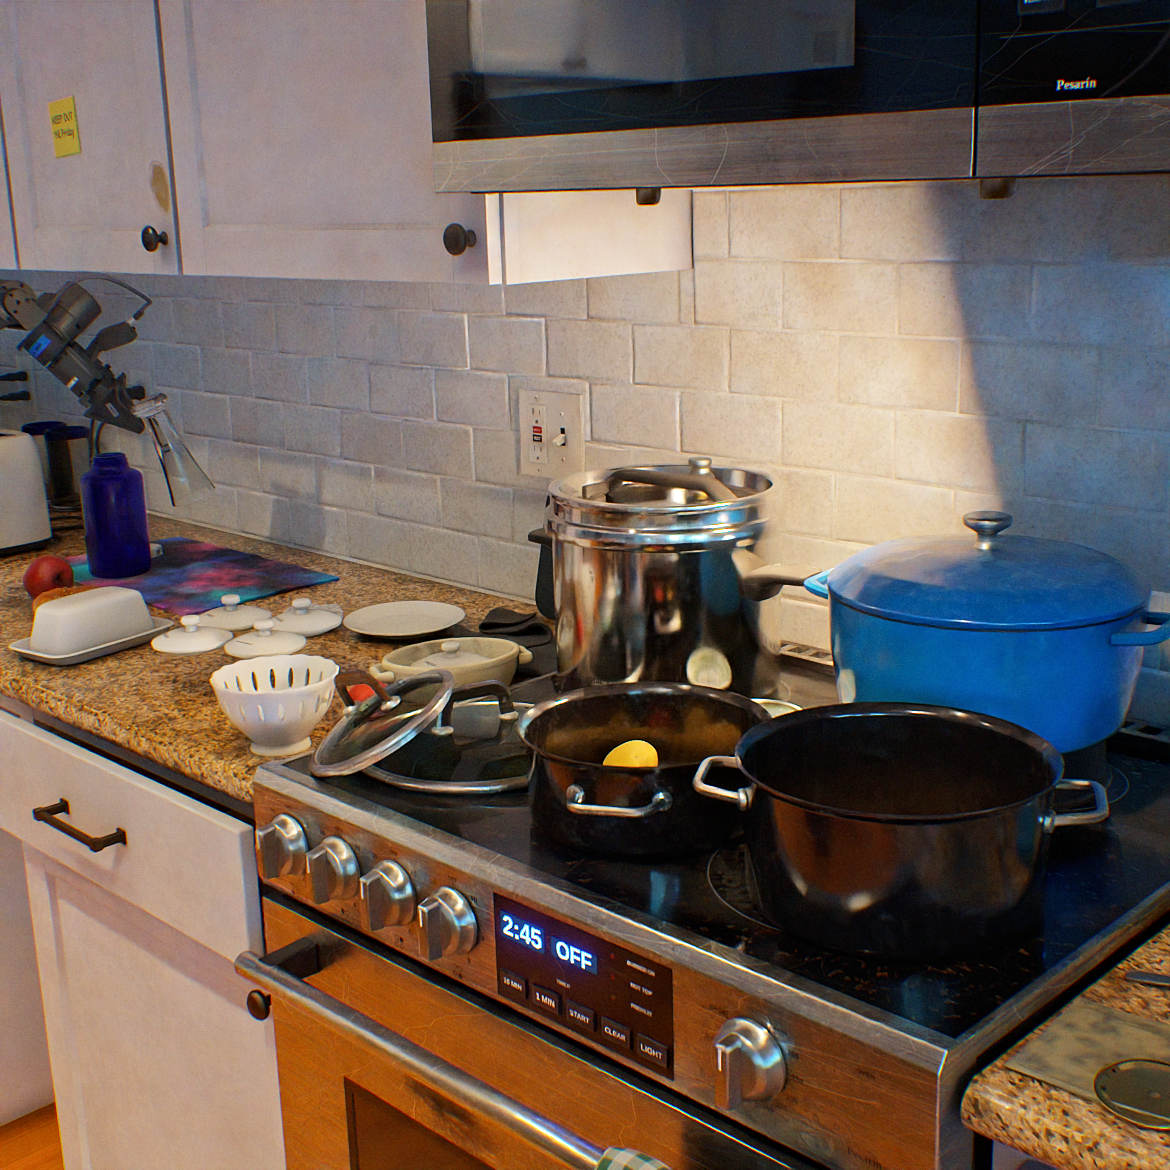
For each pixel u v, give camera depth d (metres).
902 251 1.615
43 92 2.193
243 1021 1.671
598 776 1.236
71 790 1.739
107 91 2.072
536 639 1.937
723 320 1.802
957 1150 0.990
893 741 1.263
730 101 1.251
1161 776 1.396
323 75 1.743
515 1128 1.175
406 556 2.319
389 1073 1.405
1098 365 1.490
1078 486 1.527
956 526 1.636
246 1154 1.727
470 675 1.715
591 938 1.166
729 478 1.717
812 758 1.257
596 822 1.248
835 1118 1.026
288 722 1.548
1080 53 1.039
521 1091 1.268
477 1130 1.324
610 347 1.939
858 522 1.723
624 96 1.329
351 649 1.942
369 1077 1.431
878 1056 0.989
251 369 2.515
